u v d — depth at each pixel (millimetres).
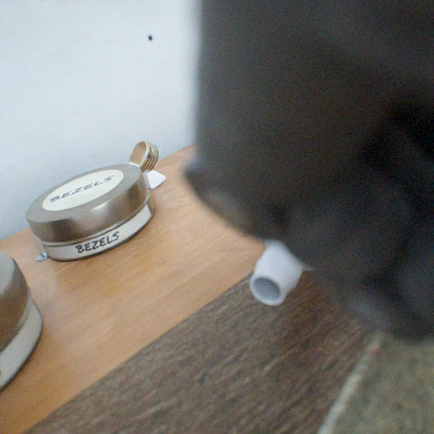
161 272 213
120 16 331
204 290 191
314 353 143
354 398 90
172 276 208
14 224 320
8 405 164
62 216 237
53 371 174
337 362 138
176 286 200
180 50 362
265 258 154
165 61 357
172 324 178
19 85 304
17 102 305
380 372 94
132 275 218
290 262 153
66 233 238
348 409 89
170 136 373
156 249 234
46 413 156
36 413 157
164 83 361
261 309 168
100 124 339
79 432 142
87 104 331
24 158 315
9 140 307
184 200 278
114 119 344
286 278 149
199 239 230
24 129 311
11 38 295
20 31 297
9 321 175
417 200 53
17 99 305
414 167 62
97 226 240
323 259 50
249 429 126
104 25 326
